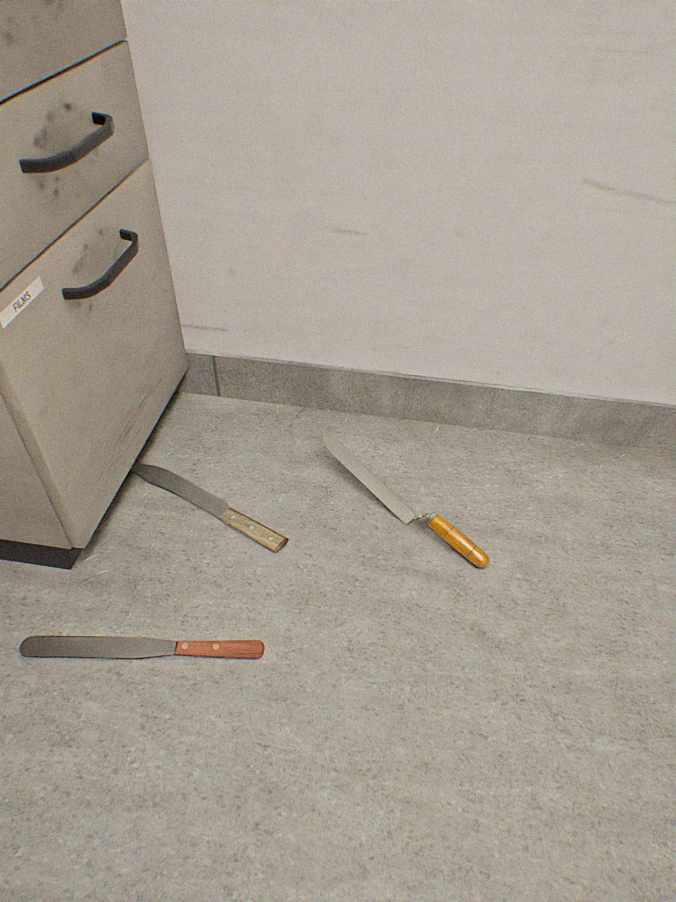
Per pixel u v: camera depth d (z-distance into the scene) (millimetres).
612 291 920
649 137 776
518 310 966
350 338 1051
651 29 703
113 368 843
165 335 1004
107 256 790
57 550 857
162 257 955
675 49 712
